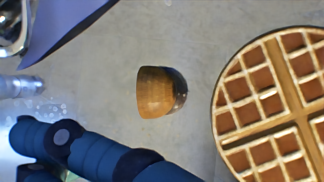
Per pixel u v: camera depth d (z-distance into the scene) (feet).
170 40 2.221
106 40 2.278
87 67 2.299
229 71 2.049
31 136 0.821
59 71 2.326
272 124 2.028
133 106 2.260
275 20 2.130
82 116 2.309
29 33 2.220
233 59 2.041
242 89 2.042
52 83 2.334
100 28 2.283
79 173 0.786
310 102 1.986
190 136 2.212
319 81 1.979
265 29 2.139
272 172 2.026
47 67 2.337
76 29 2.305
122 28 2.263
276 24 2.130
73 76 2.313
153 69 2.100
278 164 2.016
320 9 2.093
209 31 2.186
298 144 1.999
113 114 2.279
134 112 2.260
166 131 2.233
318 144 1.983
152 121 2.244
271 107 2.021
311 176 1.989
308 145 2.003
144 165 0.734
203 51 2.193
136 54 2.252
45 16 2.287
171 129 2.228
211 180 2.198
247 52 2.036
